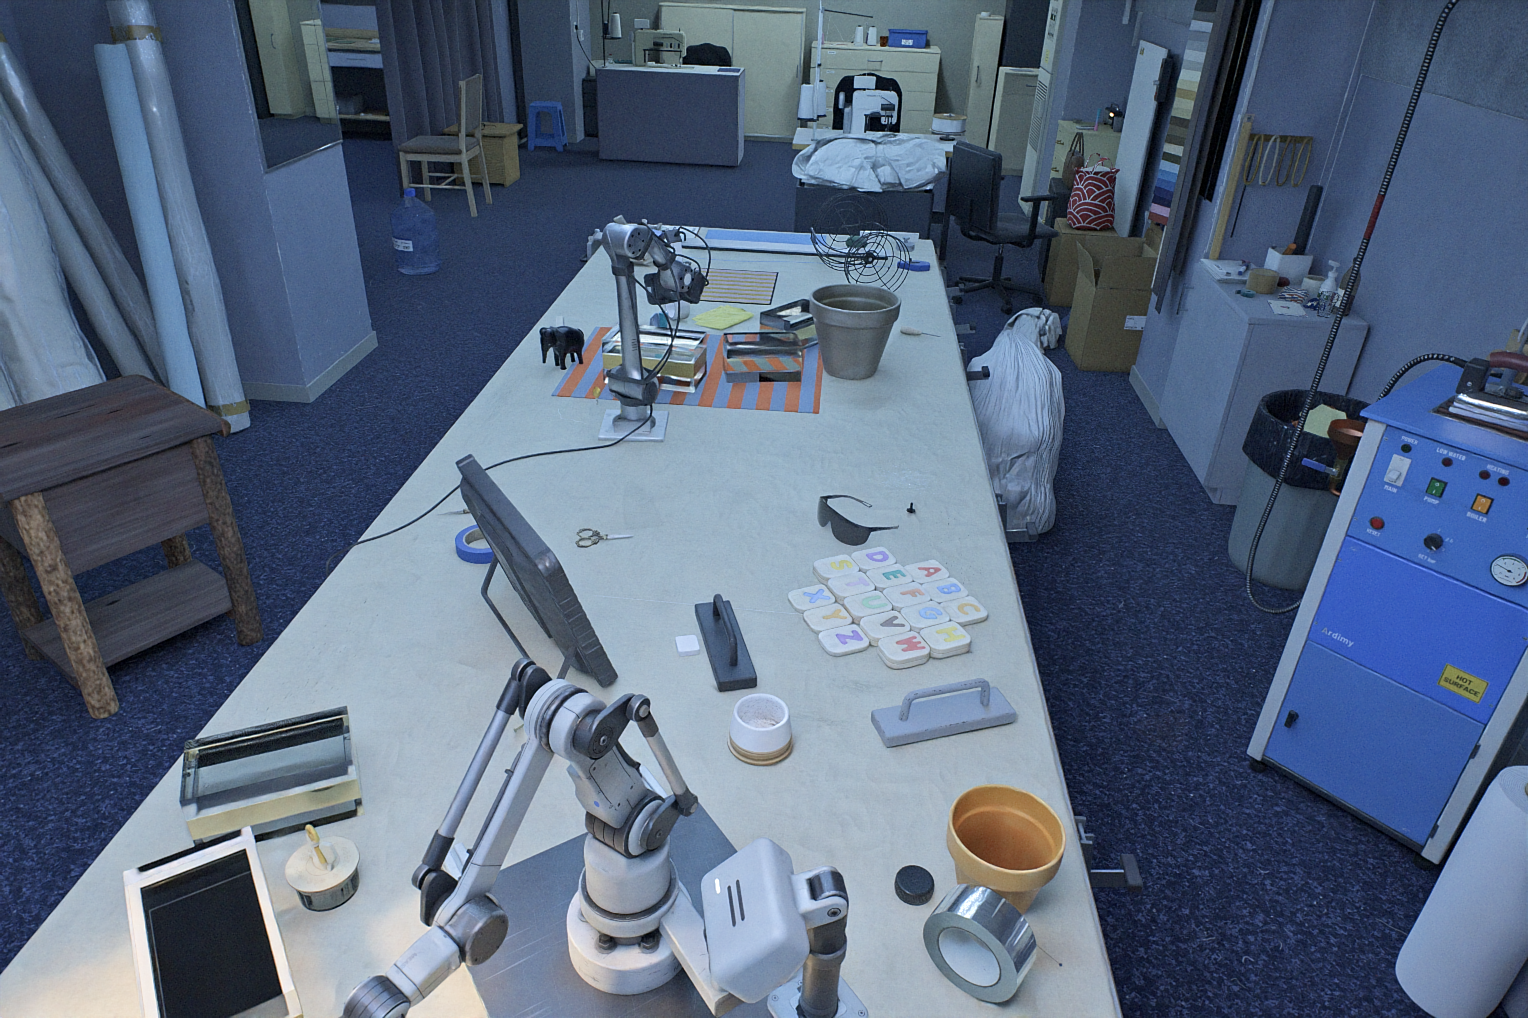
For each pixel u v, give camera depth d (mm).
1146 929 2241
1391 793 2405
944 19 9868
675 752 1507
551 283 6092
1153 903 2302
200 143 3976
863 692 1640
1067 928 1260
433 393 4629
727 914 712
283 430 4248
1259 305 3711
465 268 6295
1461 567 2141
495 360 5000
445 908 899
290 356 4401
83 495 2507
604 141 9149
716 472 2285
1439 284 3207
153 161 3803
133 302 4029
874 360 2760
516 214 7489
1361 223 3712
